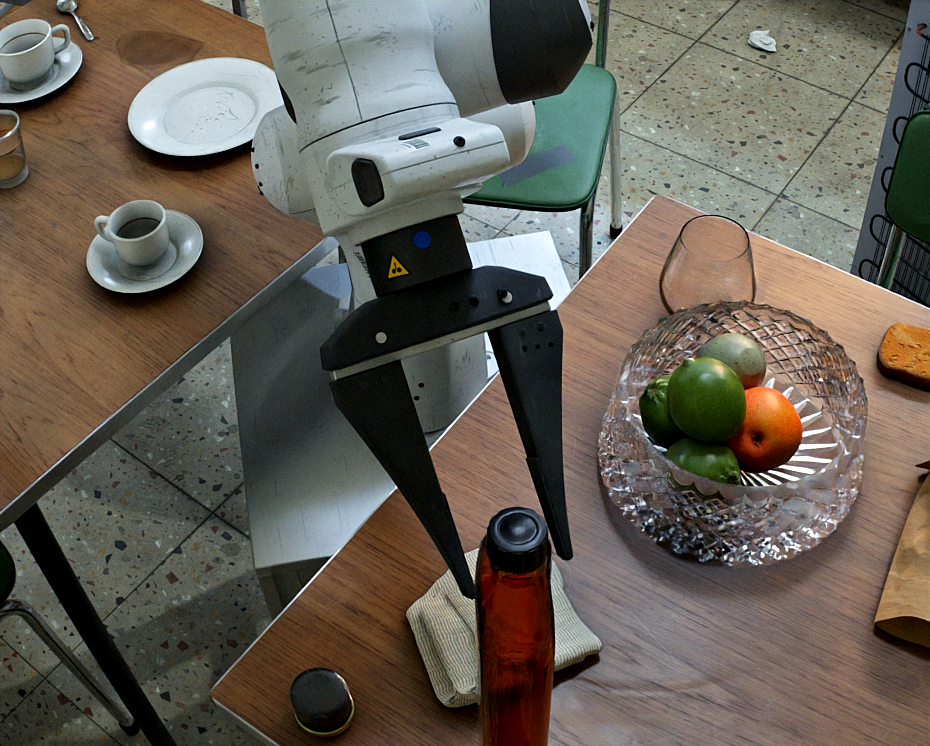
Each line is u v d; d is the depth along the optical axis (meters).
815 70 2.727
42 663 1.654
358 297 1.177
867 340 1.123
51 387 1.089
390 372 0.621
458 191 0.618
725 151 2.511
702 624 0.910
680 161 2.488
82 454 1.049
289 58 0.616
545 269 1.436
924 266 2.007
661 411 0.979
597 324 1.144
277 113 1.034
